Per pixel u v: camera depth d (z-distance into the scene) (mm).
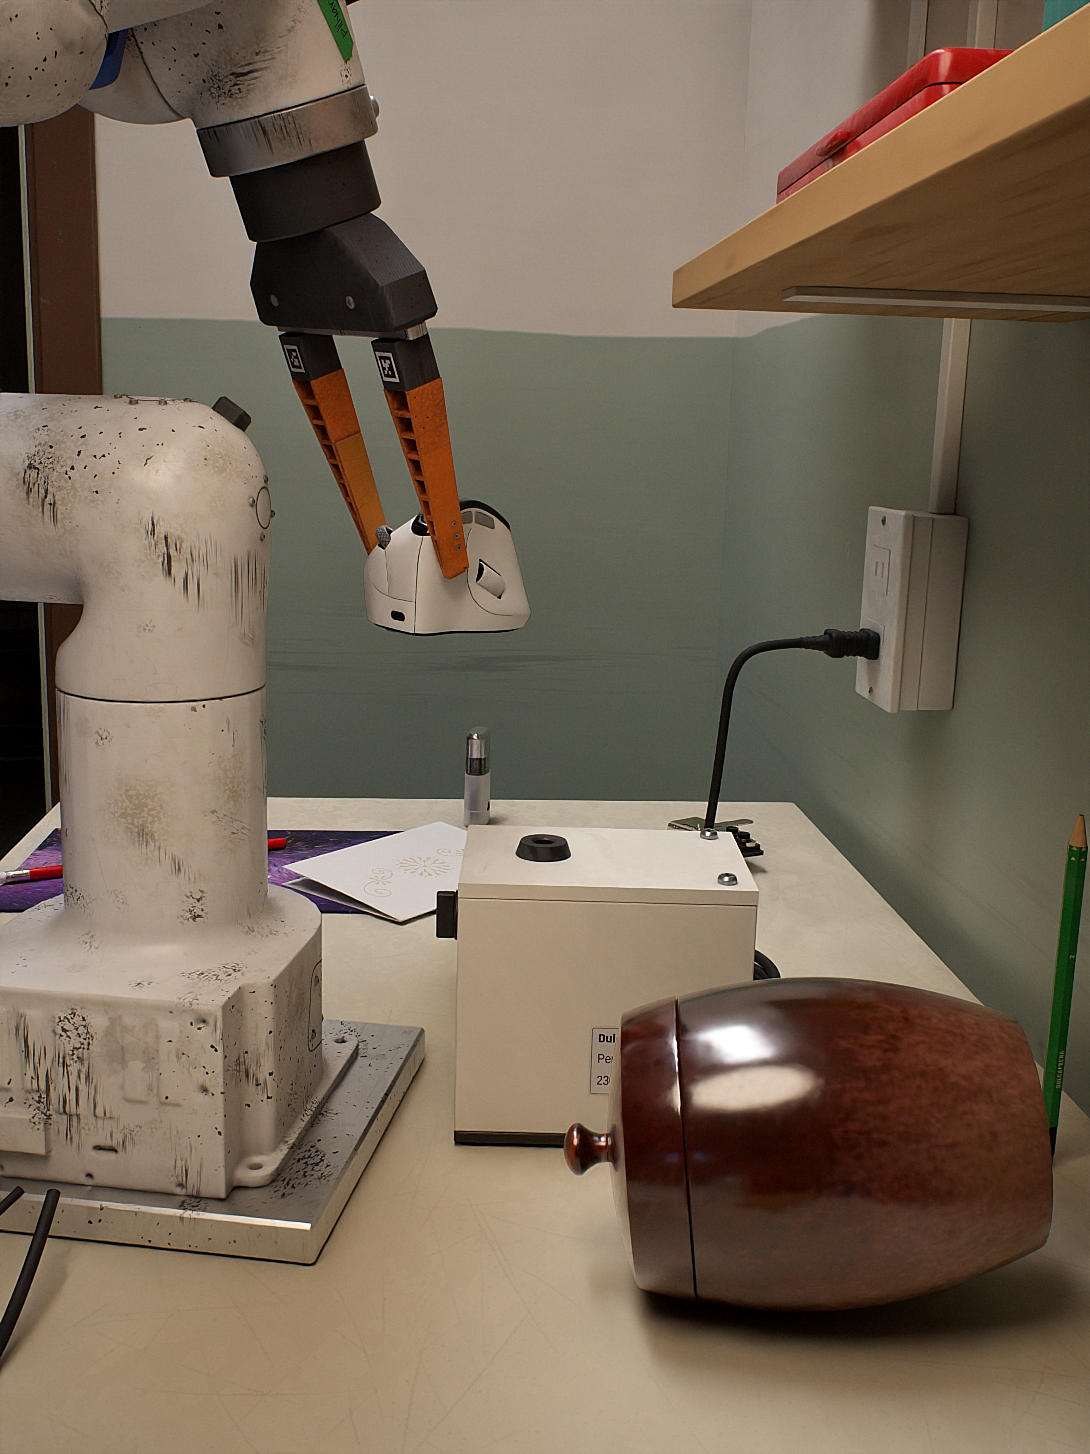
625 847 631
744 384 1484
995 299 591
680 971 583
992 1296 505
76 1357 458
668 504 1569
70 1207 519
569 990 584
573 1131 500
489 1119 596
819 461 1189
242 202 637
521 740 1610
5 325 4641
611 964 582
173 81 604
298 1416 434
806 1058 458
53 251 1459
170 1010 510
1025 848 766
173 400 540
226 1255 516
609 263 1514
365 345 1512
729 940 581
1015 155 304
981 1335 483
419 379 648
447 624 730
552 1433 430
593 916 578
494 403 1534
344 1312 485
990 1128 450
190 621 528
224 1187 520
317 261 645
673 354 1538
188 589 524
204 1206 517
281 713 1583
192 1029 510
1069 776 714
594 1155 499
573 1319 485
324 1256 517
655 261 1517
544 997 585
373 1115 590
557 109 1479
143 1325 475
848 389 1108
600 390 1539
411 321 628
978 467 840
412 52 1458
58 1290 492
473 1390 448
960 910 858
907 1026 468
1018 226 405
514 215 1497
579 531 1568
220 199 1472
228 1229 512
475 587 733
